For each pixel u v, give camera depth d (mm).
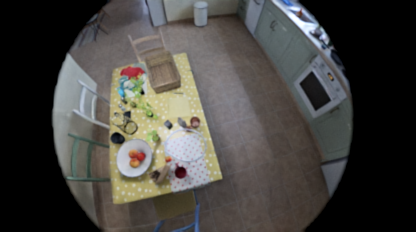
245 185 1590
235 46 2542
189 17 2789
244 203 1509
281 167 1671
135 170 905
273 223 1409
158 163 973
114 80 1271
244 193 1553
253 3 2201
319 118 1593
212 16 2882
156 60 1291
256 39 2595
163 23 2799
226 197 1536
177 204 1123
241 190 1567
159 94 1207
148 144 1027
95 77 2231
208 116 1946
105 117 1922
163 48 1558
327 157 1548
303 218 1407
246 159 1713
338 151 1361
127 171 885
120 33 2735
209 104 2025
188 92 1218
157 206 1110
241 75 2253
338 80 1178
